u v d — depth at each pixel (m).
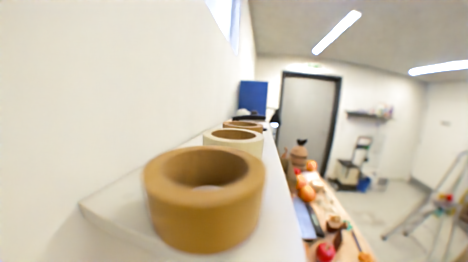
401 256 0.930
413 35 0.936
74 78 0.098
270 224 0.116
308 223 0.605
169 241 0.083
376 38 1.283
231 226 0.084
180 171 0.145
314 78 2.592
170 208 0.075
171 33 0.236
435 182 1.731
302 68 2.494
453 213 1.123
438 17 0.539
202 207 0.074
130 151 0.182
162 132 0.253
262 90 0.962
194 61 0.342
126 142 0.175
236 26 0.818
